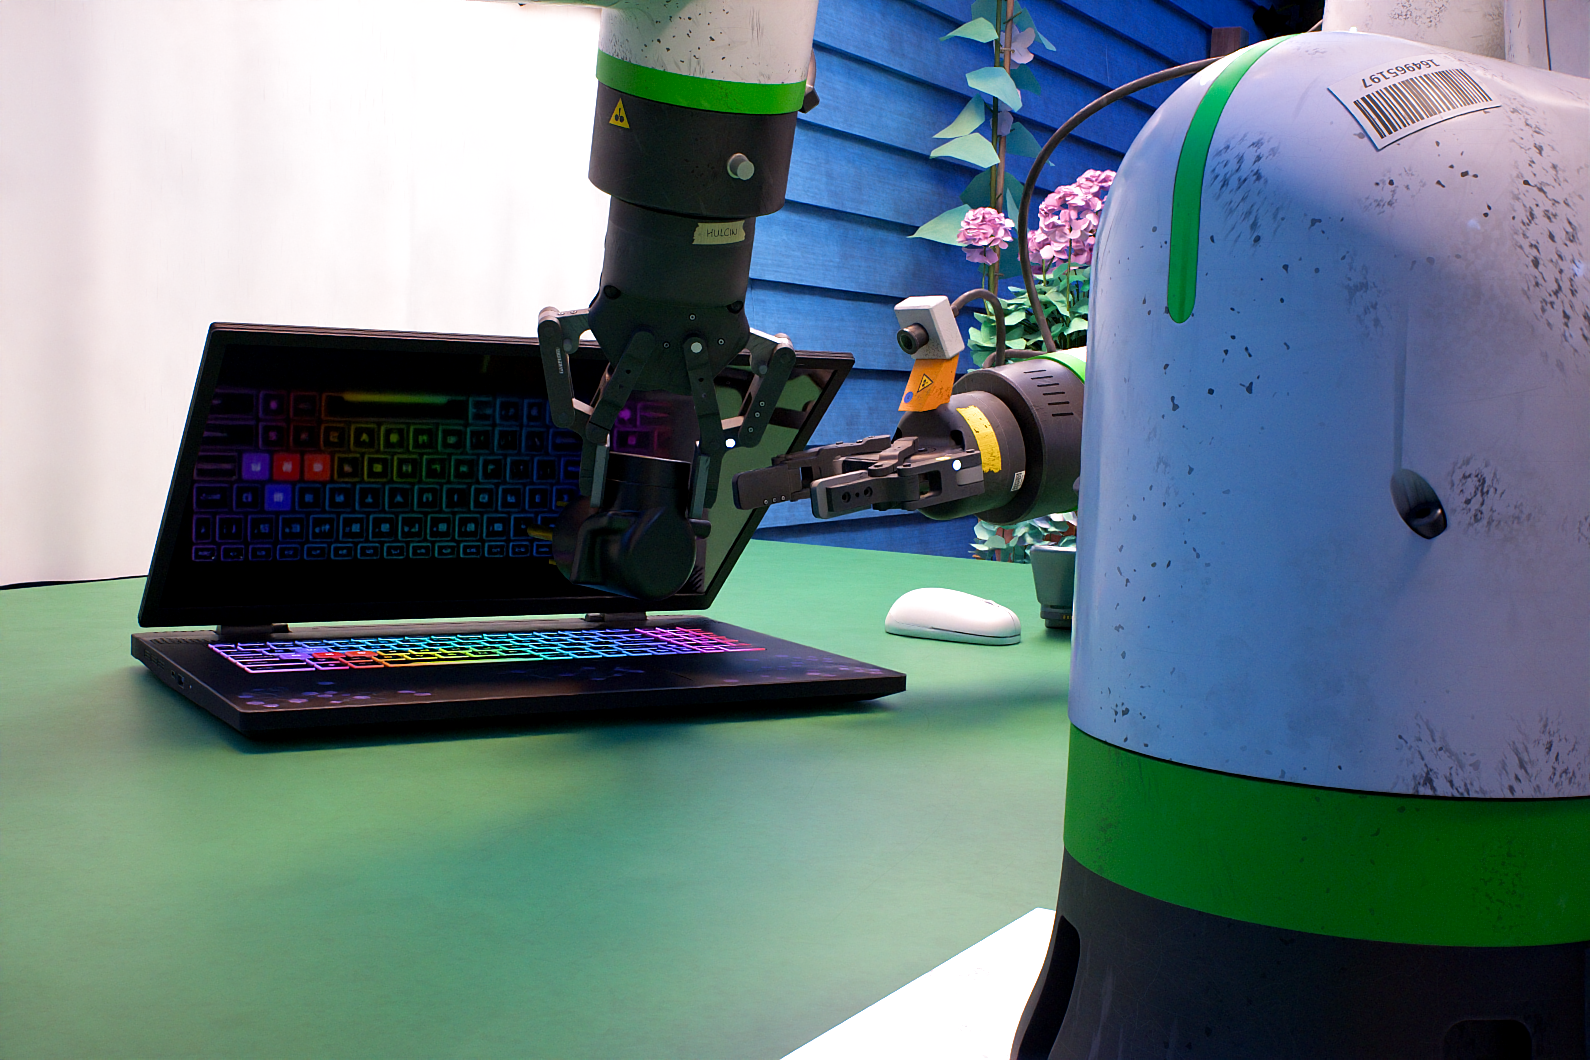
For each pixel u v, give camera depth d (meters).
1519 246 0.363
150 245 1.579
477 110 1.925
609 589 1.011
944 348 1.124
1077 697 0.430
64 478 1.521
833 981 0.587
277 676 0.990
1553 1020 0.378
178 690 1.011
